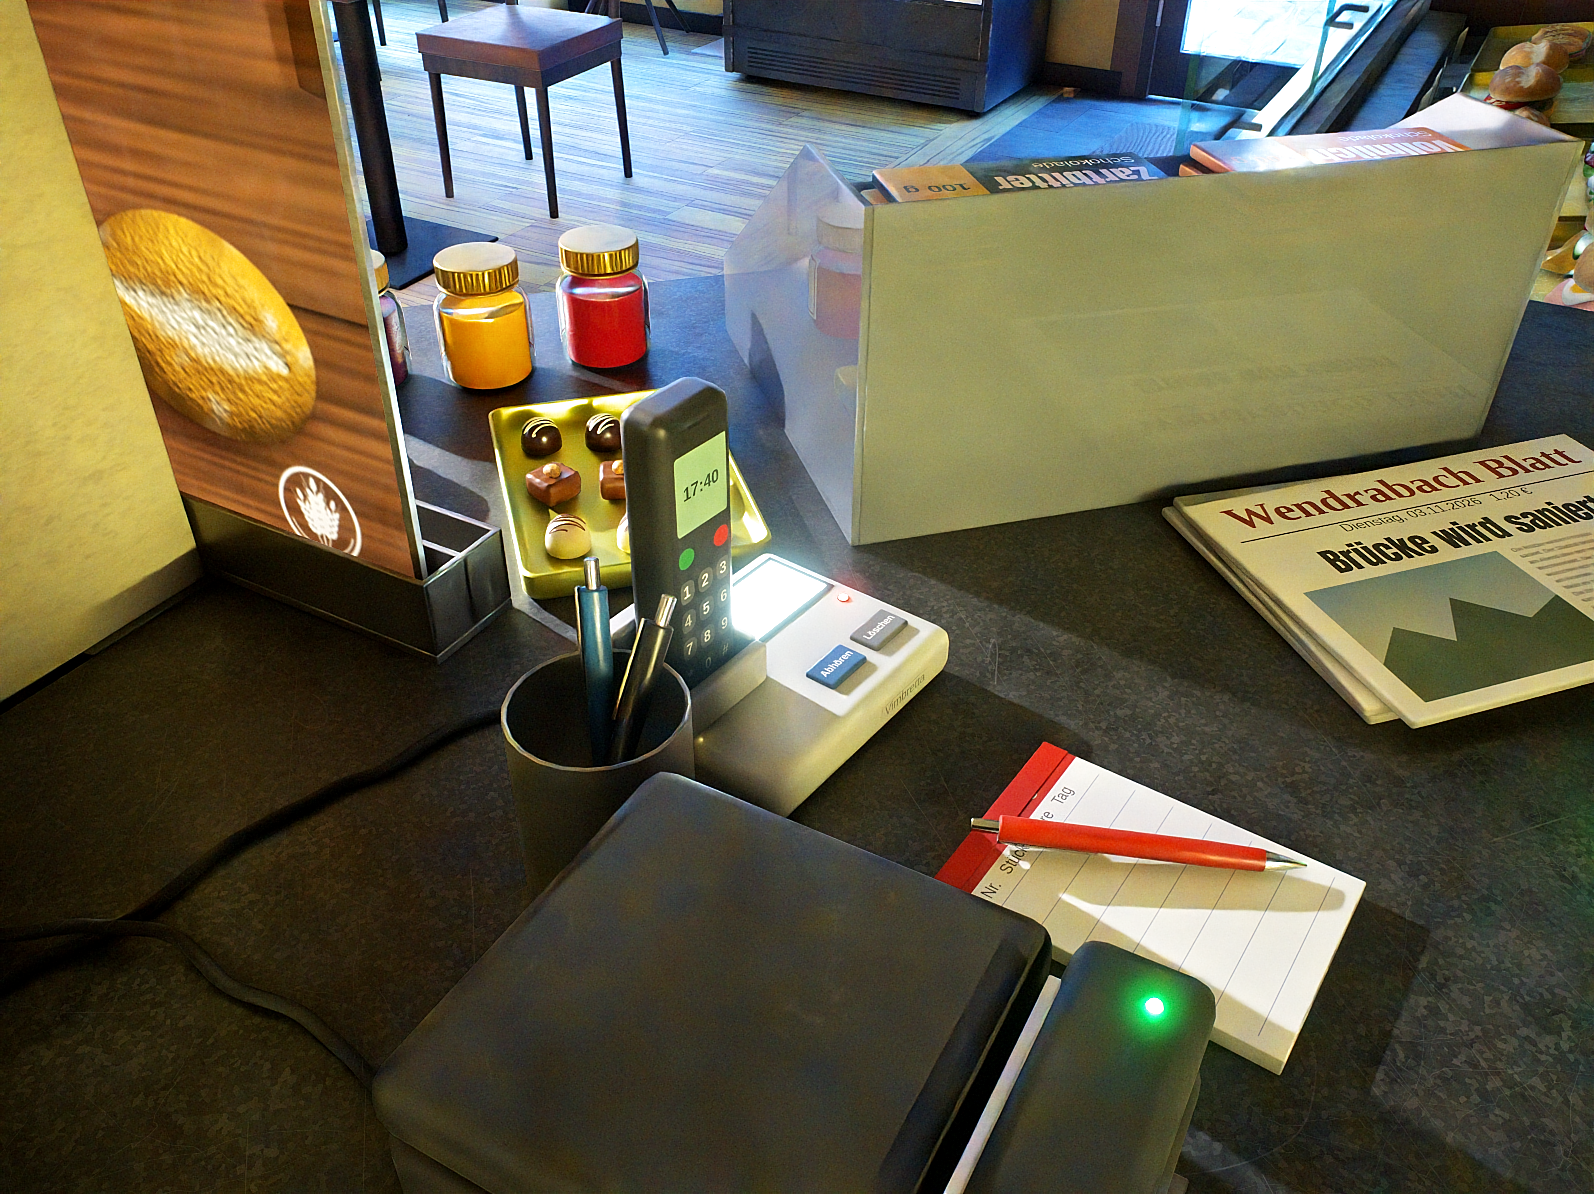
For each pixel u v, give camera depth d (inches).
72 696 25.44
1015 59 182.46
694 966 14.13
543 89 139.26
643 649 20.01
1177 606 28.21
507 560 29.35
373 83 128.12
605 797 18.86
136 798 23.23
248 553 27.59
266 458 26.66
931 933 14.53
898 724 25.03
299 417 25.44
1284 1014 19.39
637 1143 12.46
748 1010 13.68
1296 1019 19.32
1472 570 28.18
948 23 174.40
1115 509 31.36
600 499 31.26
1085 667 26.49
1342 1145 18.08
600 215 148.33
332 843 22.41
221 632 27.12
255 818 22.87
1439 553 28.70
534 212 148.88
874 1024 13.56
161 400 27.43
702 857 15.40
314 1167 17.66
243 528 27.18
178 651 26.60
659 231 144.50
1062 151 168.89
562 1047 13.30
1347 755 24.47
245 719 24.95
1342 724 25.17
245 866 21.97
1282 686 26.07
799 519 30.85
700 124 176.72
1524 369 37.72
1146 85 188.12
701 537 21.57
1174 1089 12.97
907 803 23.33
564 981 13.96
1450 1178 17.71
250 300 24.37
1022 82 187.56
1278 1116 18.43
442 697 25.53
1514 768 24.23
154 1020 19.51
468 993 13.82
